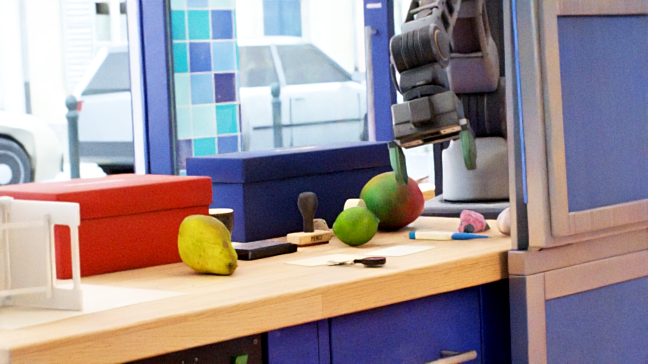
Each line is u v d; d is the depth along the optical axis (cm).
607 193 206.2
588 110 203.1
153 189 198.9
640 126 212.4
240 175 221.0
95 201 192.8
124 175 216.6
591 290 210.4
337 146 240.5
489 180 271.3
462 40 262.8
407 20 231.7
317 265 193.5
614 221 205.9
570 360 207.1
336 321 182.6
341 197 237.8
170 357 164.2
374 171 243.8
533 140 196.3
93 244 193.3
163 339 158.8
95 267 193.6
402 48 223.6
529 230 198.0
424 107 217.6
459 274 194.9
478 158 272.1
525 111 196.7
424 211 269.4
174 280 185.9
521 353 200.4
